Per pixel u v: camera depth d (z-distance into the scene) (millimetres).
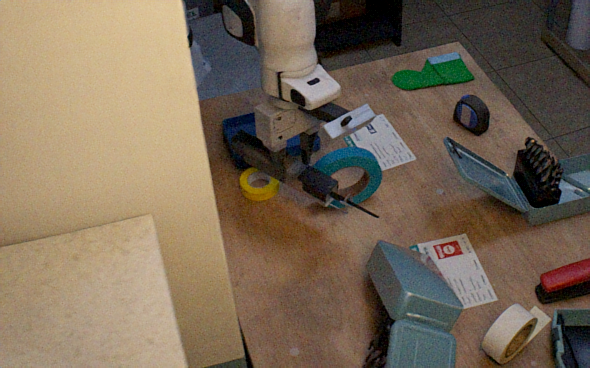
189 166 537
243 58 1870
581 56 3031
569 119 2778
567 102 2863
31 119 469
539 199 1215
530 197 1242
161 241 570
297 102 1092
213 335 662
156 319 449
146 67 478
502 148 1420
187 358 670
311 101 1072
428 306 979
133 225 516
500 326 997
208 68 1822
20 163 485
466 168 1187
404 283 998
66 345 430
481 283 1155
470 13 3414
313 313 1119
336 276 1179
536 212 1231
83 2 437
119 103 486
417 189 1338
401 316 974
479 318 1100
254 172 1358
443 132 1465
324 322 1104
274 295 1149
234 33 1141
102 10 445
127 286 470
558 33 3176
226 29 1166
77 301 459
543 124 2761
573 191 1315
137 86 483
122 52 466
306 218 1286
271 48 1086
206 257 598
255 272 1188
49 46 445
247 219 1286
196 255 592
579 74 2954
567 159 1326
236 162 1379
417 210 1295
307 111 1118
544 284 1101
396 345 936
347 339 1077
